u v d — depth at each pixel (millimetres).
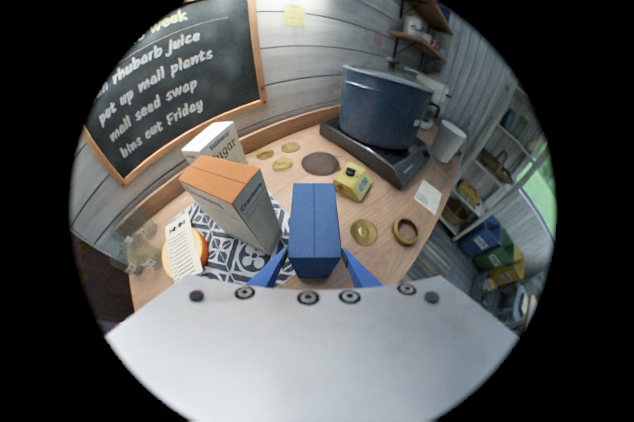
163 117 240
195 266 259
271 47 300
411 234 341
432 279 53
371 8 266
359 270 117
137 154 234
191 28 122
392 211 379
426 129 688
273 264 128
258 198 202
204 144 263
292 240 174
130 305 429
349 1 224
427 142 610
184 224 312
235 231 263
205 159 200
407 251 317
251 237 242
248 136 461
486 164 706
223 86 301
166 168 337
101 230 205
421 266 1135
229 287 52
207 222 353
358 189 381
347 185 372
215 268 289
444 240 1266
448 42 453
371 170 463
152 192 336
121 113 137
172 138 295
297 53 350
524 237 601
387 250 320
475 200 926
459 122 867
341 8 248
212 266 291
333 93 571
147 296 223
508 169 633
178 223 313
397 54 558
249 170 181
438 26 346
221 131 291
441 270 1094
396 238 327
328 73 477
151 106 195
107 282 266
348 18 294
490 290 767
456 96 747
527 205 528
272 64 340
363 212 376
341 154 504
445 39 450
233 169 183
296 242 173
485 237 880
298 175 445
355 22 317
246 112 415
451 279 1036
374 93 305
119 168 204
